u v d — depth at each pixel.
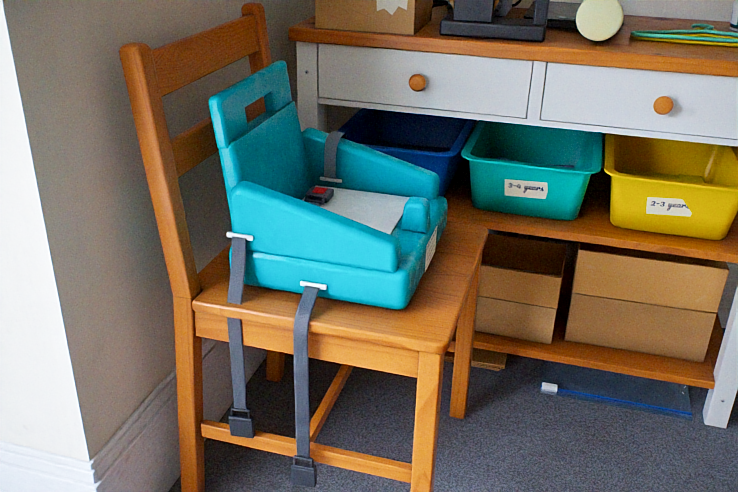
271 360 1.710
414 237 1.223
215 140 1.250
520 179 1.556
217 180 1.472
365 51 1.489
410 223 1.236
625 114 1.402
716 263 1.649
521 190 1.568
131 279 1.223
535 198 1.570
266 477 1.461
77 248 1.073
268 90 1.268
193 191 1.384
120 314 1.206
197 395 1.285
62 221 1.032
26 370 1.131
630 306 1.638
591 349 1.687
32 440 1.198
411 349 1.102
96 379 1.167
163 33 1.209
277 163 1.280
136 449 1.282
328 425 1.602
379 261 1.115
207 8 1.336
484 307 1.708
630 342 1.676
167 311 1.354
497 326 1.720
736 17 1.549
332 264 1.146
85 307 1.112
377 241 1.105
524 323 1.696
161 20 1.198
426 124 1.905
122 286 1.200
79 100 1.030
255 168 1.203
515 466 1.503
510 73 1.429
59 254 1.036
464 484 1.455
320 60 1.524
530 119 1.457
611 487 1.457
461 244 1.380
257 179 1.207
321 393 1.700
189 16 1.280
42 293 1.052
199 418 1.315
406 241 1.209
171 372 1.393
